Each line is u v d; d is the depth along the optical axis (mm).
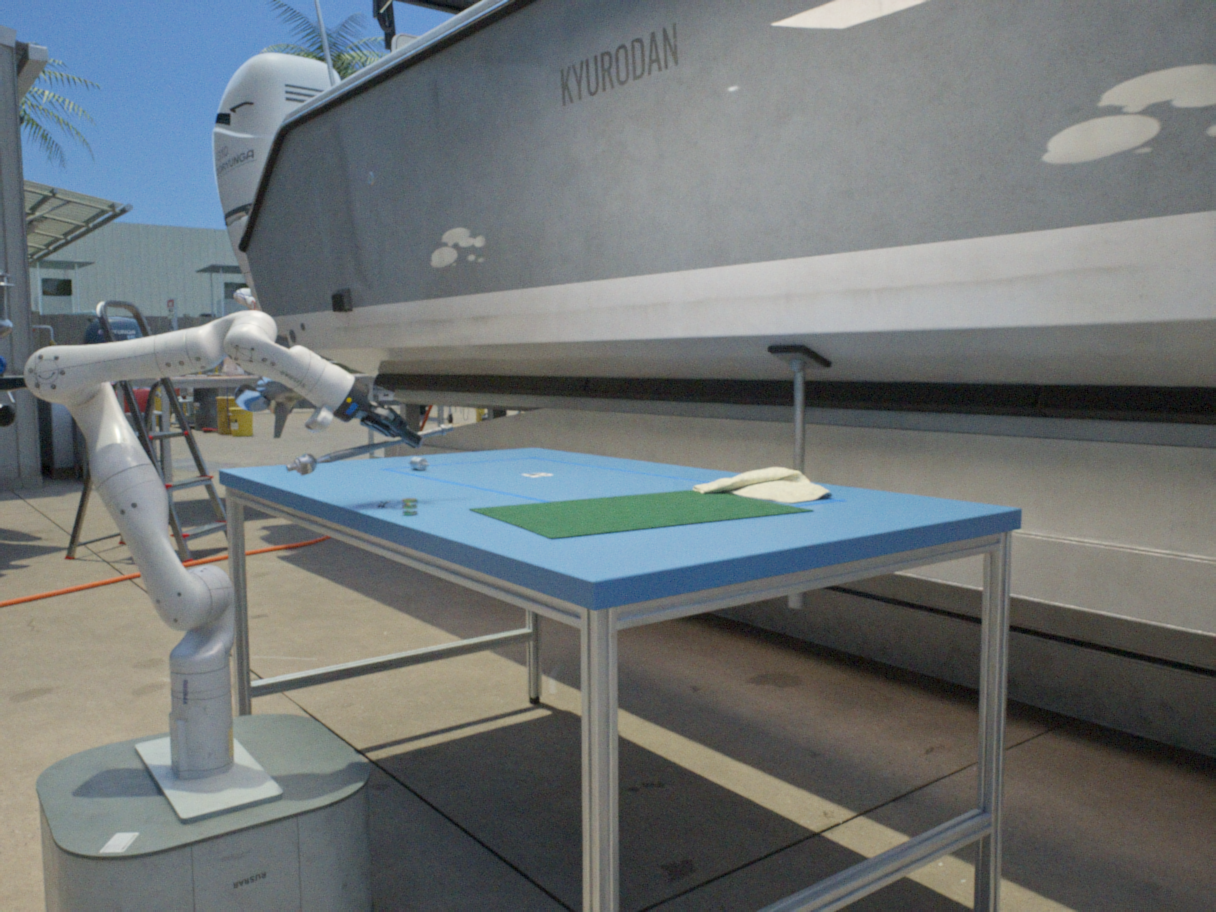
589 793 1158
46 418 8409
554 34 2812
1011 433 2303
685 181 2474
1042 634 2770
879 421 2601
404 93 3554
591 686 1136
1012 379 2256
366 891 1609
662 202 2553
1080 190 1708
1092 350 1952
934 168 1923
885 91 1983
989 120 1819
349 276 4151
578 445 3606
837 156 2099
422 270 3636
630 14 2548
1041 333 1945
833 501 1698
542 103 2902
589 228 2811
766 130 2242
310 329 4598
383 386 4952
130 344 1581
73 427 8241
